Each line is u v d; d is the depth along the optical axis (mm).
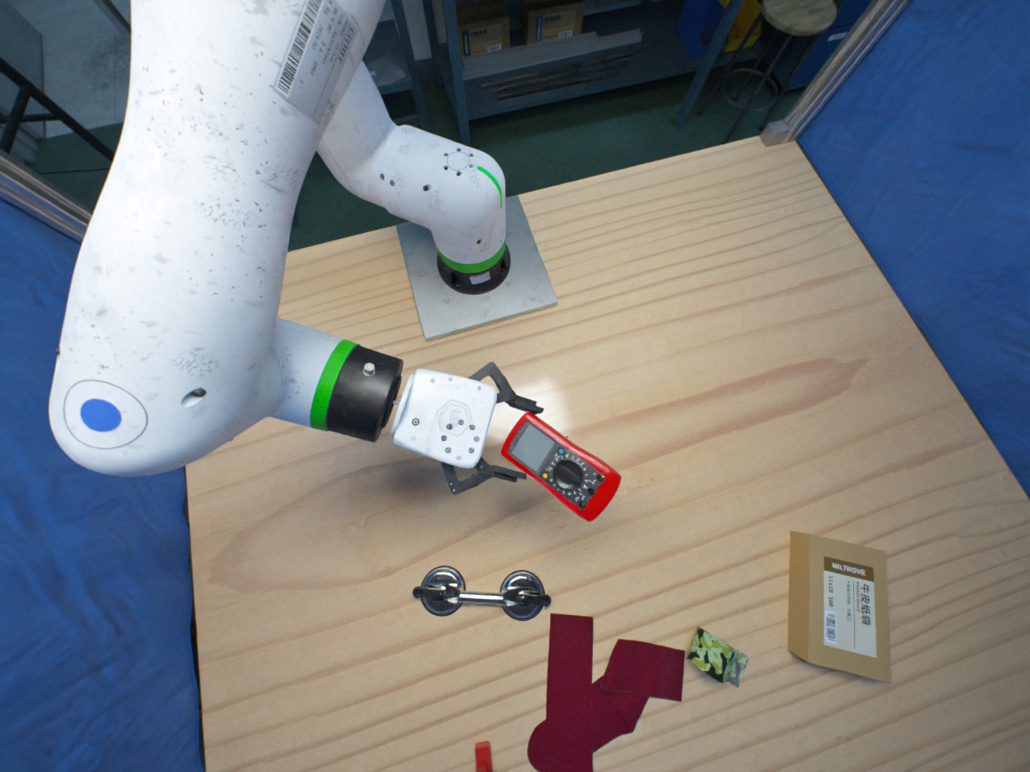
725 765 558
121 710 477
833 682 588
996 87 572
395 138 542
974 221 639
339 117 480
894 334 754
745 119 1980
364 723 569
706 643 562
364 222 1785
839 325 759
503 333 749
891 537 648
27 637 407
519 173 1872
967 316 686
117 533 530
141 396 217
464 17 1698
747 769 557
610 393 716
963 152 627
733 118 1982
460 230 578
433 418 402
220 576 624
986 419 699
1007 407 666
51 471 474
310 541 640
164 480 627
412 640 600
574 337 748
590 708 573
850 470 679
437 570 623
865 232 807
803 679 589
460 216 554
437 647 598
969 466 682
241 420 276
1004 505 664
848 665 556
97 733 445
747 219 829
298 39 201
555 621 607
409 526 648
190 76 189
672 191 848
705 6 1839
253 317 245
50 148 1897
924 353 743
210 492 661
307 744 562
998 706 580
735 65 2090
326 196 1825
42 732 401
